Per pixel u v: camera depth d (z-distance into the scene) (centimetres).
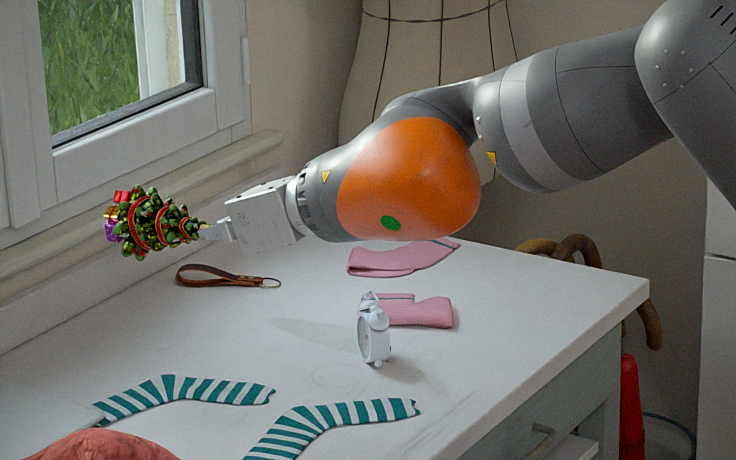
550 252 246.1
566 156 165.2
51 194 218.3
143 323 222.8
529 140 165.8
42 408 198.5
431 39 249.2
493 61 257.4
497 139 167.8
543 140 165.0
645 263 278.2
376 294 228.4
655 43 151.8
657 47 151.5
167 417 198.2
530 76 166.4
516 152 167.1
